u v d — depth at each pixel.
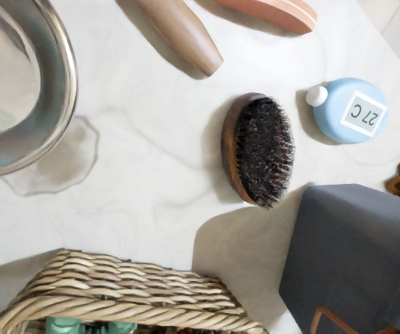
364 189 0.244
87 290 0.149
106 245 0.202
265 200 0.199
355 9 0.198
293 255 0.263
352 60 0.215
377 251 0.166
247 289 0.282
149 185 0.195
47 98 0.123
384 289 0.161
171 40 0.150
